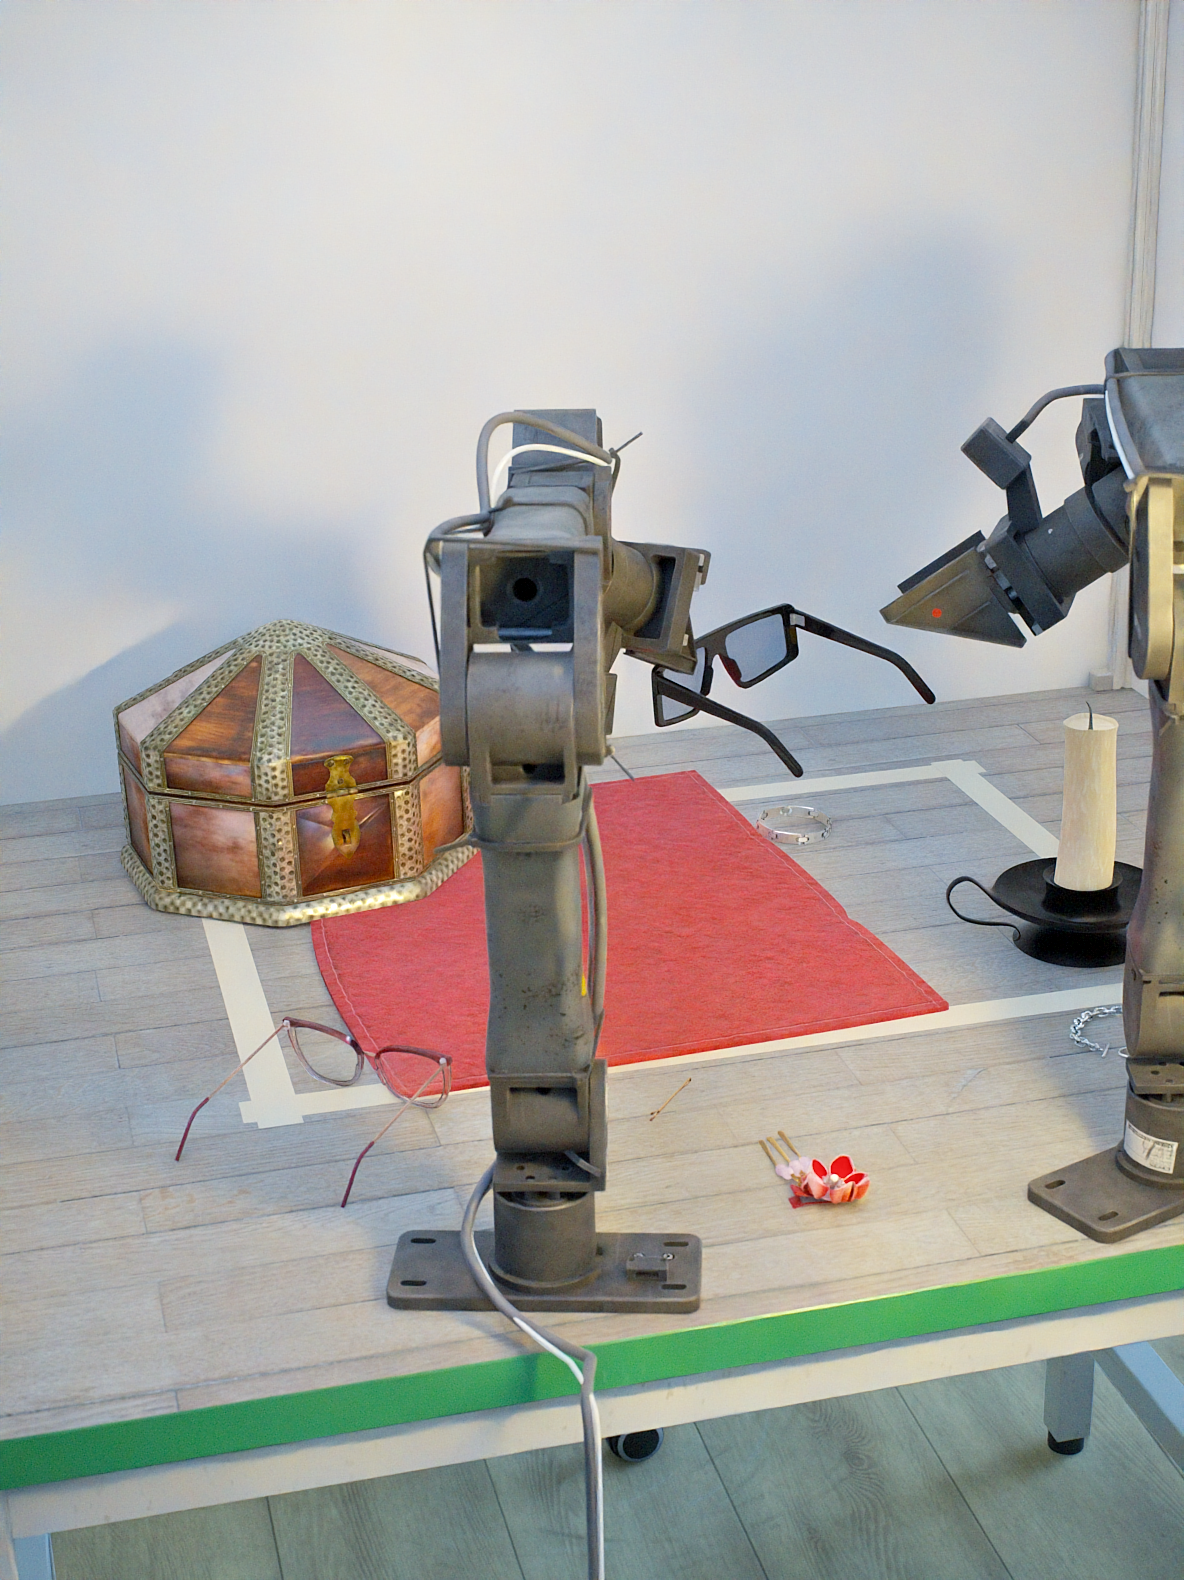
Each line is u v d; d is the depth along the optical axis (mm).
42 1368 1428
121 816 2237
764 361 2307
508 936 1395
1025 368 2376
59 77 2064
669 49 2184
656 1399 1478
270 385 2198
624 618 1690
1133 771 2286
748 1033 1798
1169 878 1506
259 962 1940
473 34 2137
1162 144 2311
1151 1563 2616
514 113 2170
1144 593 1437
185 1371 1423
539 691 1320
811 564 2390
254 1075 1762
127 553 2218
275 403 2205
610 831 2166
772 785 2273
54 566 2205
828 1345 1484
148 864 2069
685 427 2310
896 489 2386
